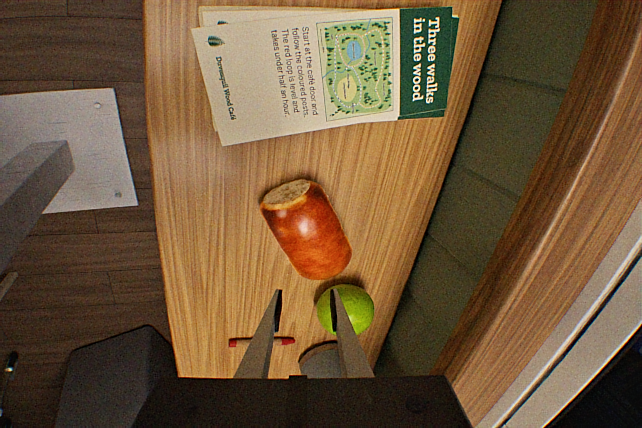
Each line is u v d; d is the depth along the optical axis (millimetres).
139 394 1108
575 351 337
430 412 101
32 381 1378
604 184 237
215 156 316
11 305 1158
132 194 1083
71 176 992
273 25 250
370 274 466
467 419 98
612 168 230
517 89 322
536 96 303
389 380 115
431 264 460
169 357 1416
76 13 788
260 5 260
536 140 307
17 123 866
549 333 348
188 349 439
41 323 1239
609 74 196
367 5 283
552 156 290
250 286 413
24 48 786
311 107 294
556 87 283
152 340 1343
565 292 307
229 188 337
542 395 371
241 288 410
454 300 420
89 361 1273
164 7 241
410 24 280
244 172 333
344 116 307
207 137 304
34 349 1292
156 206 325
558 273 283
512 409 406
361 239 426
